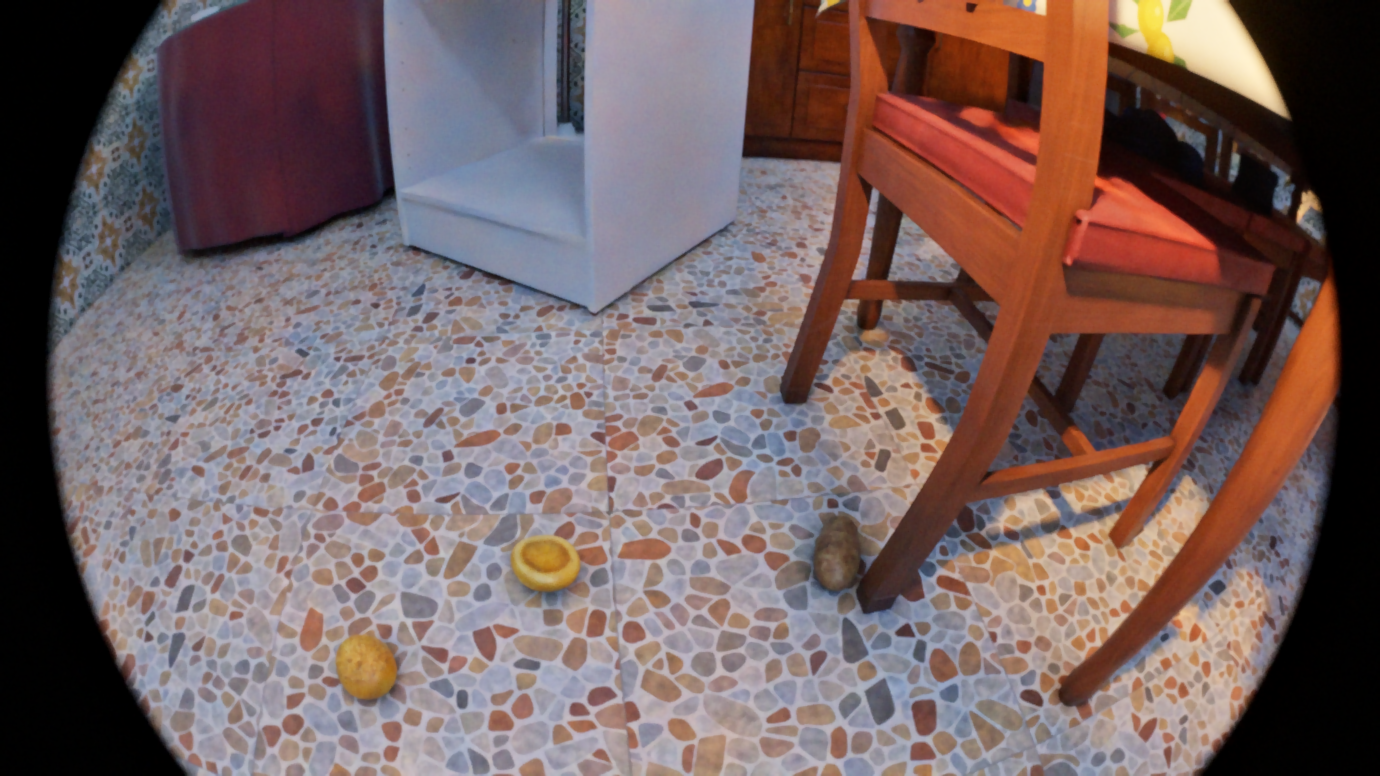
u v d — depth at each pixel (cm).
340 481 70.3
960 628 58.1
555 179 124.5
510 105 140.2
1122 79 95.2
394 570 60.4
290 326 100.6
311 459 72.8
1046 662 52.9
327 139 127.9
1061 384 89.9
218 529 59.1
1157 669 48.4
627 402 88.4
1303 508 66.0
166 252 135.6
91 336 93.4
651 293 115.2
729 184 136.4
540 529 68.1
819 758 46.3
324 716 43.2
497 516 69.0
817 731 48.8
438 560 62.6
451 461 75.8
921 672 53.8
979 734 46.7
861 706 50.9
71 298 96.3
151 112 126.0
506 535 66.8
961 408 91.1
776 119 186.6
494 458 77.1
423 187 121.6
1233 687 41.7
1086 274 37.6
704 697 52.0
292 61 107.4
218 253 131.5
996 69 179.7
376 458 74.7
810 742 47.8
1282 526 63.5
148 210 138.4
